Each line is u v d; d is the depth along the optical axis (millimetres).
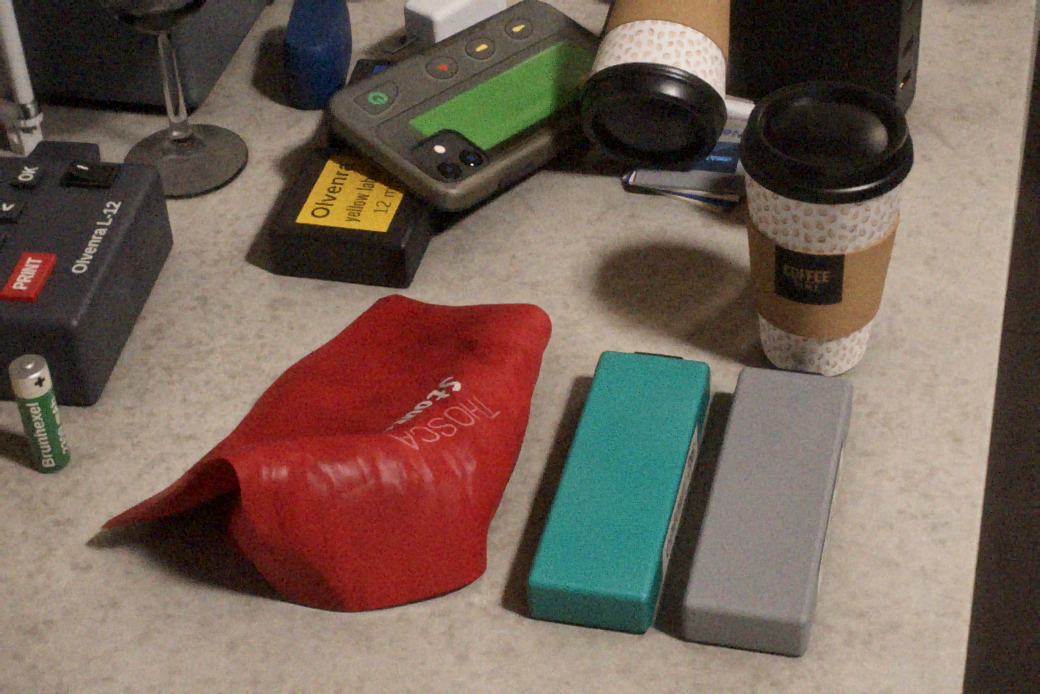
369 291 887
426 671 723
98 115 1003
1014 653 1732
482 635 735
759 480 758
